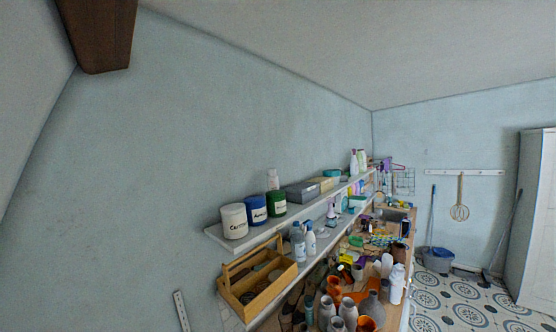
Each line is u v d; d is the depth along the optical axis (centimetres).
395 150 251.0
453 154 203.2
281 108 103.1
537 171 130.6
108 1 25.4
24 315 33.3
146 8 51.2
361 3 58.0
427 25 70.3
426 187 229.4
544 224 128.3
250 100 85.3
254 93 87.1
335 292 94.0
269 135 95.7
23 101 26.7
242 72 81.2
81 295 41.2
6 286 31.6
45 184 36.9
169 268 58.5
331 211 121.4
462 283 186.0
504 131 166.9
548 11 59.3
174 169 59.9
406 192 240.4
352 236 170.4
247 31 69.1
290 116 109.8
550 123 141.5
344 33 75.2
